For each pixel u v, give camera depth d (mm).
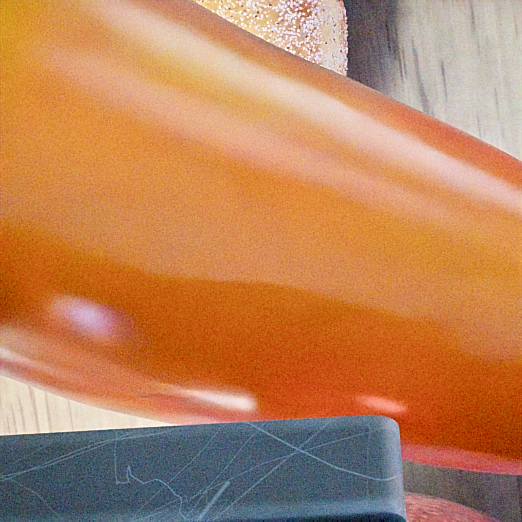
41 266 134
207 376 133
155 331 132
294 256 128
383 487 91
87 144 133
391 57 244
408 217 127
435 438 130
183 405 138
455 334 125
